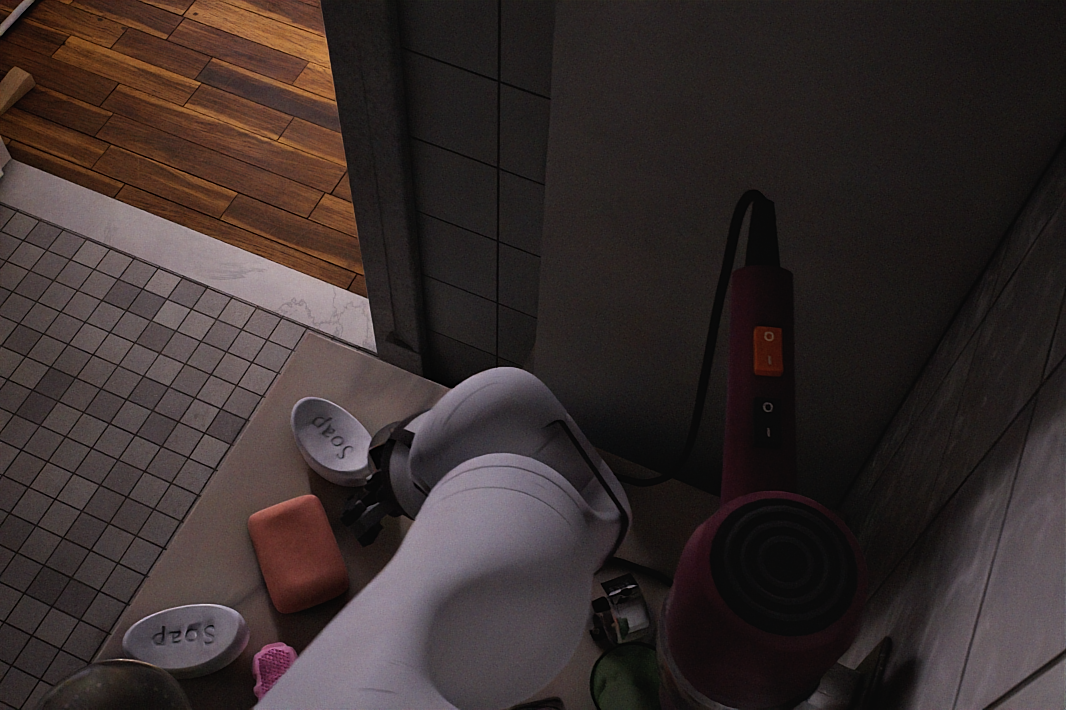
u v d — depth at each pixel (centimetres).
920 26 61.6
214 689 90.9
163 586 94.9
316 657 25.6
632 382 102.7
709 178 77.7
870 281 79.2
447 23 132.5
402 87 144.4
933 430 68.6
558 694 91.3
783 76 68.1
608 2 69.1
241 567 95.9
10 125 231.5
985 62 61.7
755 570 48.4
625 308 94.0
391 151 152.8
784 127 71.3
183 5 249.0
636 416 107.2
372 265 181.8
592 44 72.4
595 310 96.0
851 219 75.2
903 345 83.2
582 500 45.4
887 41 63.2
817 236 77.8
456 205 160.4
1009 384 52.3
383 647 24.0
